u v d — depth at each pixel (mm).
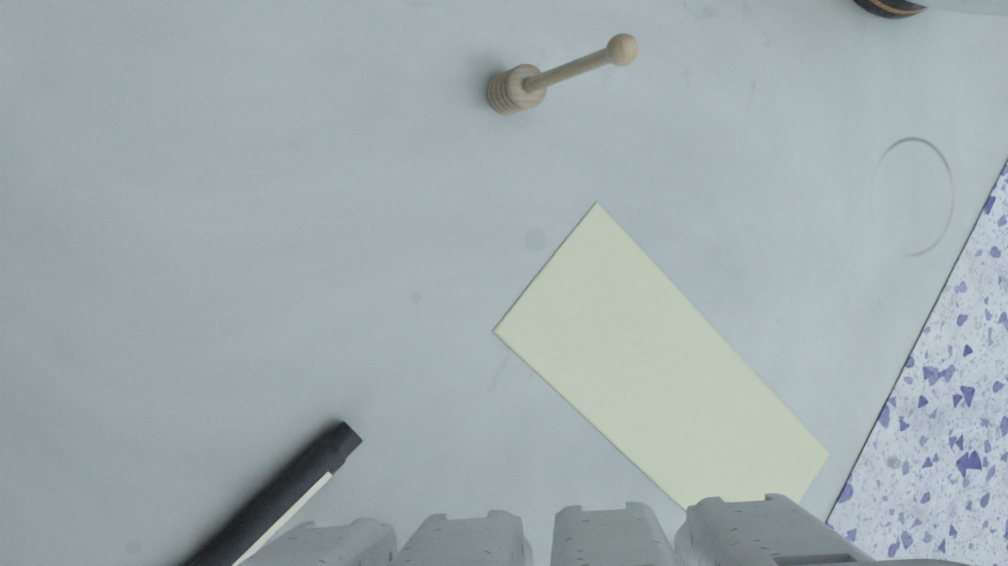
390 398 396
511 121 414
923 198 532
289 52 369
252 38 362
